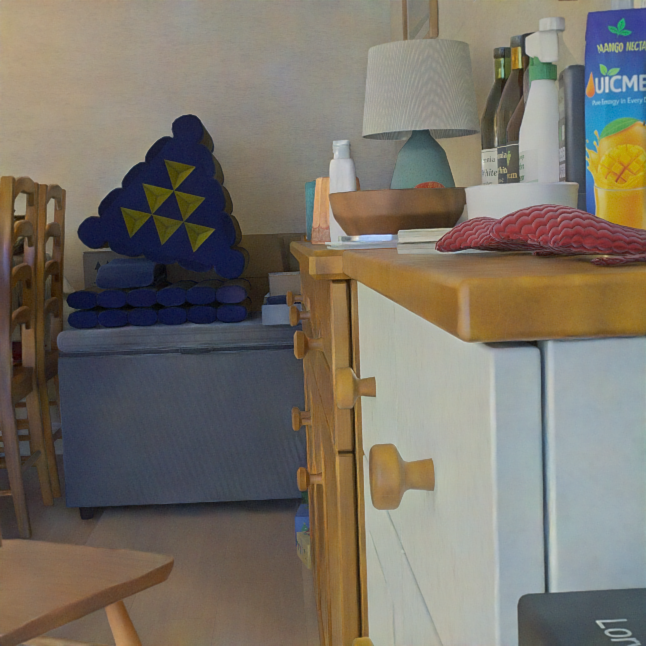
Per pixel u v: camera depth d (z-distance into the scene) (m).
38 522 3.126
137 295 3.111
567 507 0.369
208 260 3.112
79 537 2.953
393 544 0.724
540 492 0.370
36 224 3.242
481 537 0.394
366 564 1.056
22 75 4.016
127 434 3.084
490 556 0.378
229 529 2.981
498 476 0.369
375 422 0.827
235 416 3.088
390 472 0.503
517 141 1.499
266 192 4.093
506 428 0.368
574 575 0.371
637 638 0.306
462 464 0.430
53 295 3.720
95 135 4.047
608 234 0.449
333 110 4.077
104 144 4.052
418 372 0.556
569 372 0.365
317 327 1.426
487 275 0.367
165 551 2.792
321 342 1.255
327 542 1.450
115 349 3.072
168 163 3.093
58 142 4.044
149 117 4.050
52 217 4.067
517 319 0.354
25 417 4.129
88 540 2.920
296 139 4.081
